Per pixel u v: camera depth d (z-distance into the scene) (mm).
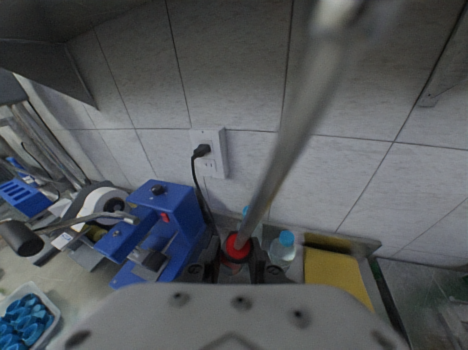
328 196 306
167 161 398
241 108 251
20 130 466
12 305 261
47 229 159
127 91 297
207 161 305
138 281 324
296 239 404
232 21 179
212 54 211
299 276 346
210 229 485
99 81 302
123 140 404
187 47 214
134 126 356
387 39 143
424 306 252
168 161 397
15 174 1054
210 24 187
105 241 247
